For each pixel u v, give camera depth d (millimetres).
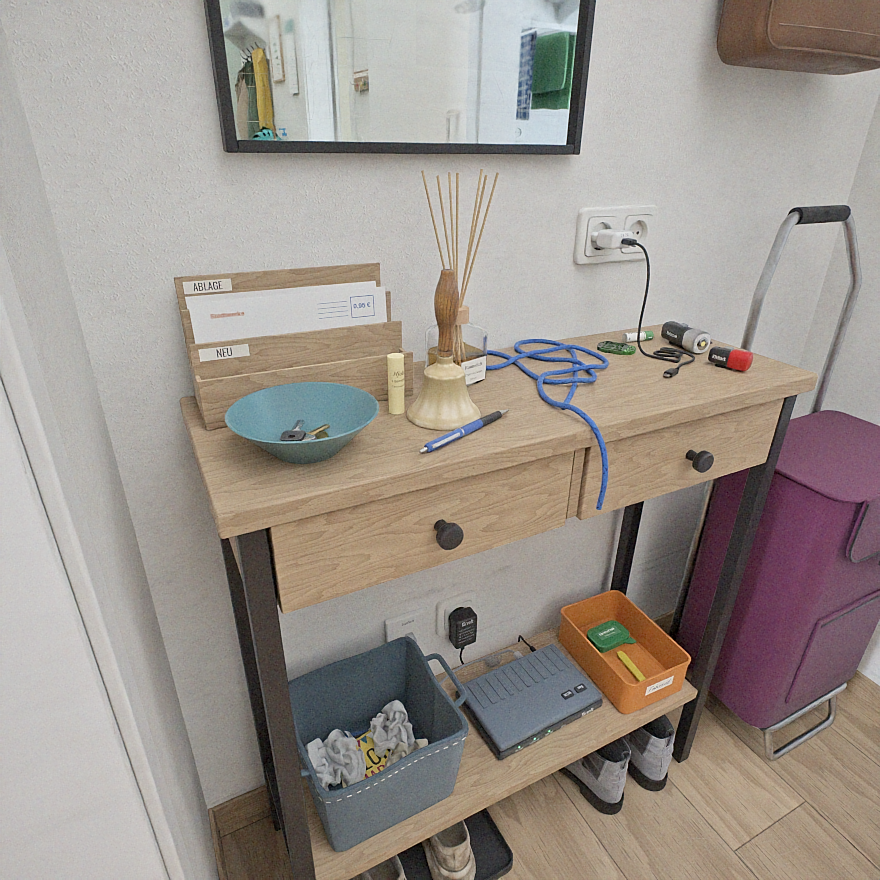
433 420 632
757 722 1103
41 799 327
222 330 649
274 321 670
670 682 1034
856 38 816
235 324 653
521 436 621
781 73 937
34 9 523
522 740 948
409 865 986
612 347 883
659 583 1381
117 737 335
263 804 1057
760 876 981
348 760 919
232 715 952
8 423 247
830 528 907
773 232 1077
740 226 1032
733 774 1139
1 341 241
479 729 978
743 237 1047
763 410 800
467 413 642
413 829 846
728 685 1136
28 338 274
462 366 724
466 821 1051
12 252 335
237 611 810
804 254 1142
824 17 779
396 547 599
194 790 812
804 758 1171
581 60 756
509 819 1058
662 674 1007
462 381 636
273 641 576
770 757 1153
